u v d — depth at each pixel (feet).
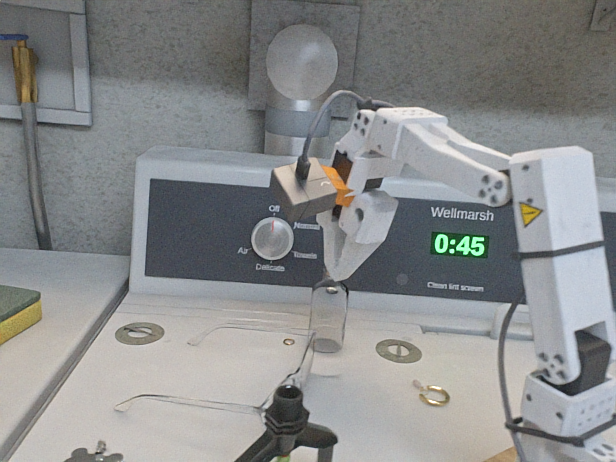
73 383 1.859
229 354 2.070
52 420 1.695
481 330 2.412
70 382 1.863
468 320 2.473
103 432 1.657
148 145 3.025
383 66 2.903
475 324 2.444
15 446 1.705
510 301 2.485
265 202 2.438
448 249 2.461
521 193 1.268
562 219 1.252
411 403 1.885
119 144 3.025
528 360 2.209
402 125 1.526
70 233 3.172
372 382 1.976
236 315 2.347
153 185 2.425
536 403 1.305
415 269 2.469
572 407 1.249
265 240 2.375
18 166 3.063
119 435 1.649
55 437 1.632
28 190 3.101
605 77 2.923
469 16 2.836
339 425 1.752
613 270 2.481
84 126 2.999
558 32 2.860
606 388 1.304
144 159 2.438
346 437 1.704
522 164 1.258
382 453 1.656
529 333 2.417
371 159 1.665
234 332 2.217
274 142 2.743
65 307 2.316
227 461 1.579
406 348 2.208
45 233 3.000
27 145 2.884
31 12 2.830
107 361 1.982
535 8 2.828
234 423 1.724
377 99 2.950
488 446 1.729
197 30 2.856
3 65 2.902
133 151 3.035
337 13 2.806
